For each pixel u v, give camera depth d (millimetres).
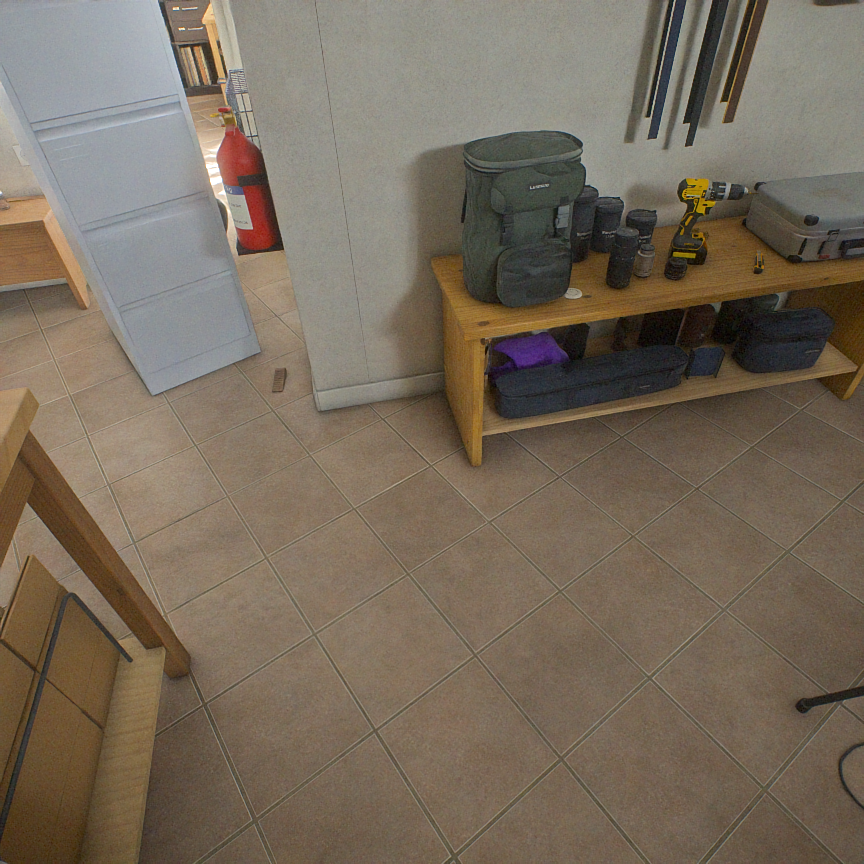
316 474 1974
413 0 1418
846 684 1405
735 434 2033
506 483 1911
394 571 1685
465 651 1503
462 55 1518
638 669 1453
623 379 1885
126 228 1929
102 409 2269
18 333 2692
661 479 1897
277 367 2422
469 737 1352
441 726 1372
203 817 1257
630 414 2129
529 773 1293
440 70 1531
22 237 2554
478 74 1556
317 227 1745
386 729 1372
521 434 2075
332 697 1431
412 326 2050
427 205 1768
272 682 1464
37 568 1096
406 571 1685
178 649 1442
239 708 1421
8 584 1705
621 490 1870
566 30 1528
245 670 1489
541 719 1375
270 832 1232
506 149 1410
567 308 1629
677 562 1669
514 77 1578
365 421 2158
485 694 1422
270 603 1626
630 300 1646
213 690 1455
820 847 1176
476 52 1520
